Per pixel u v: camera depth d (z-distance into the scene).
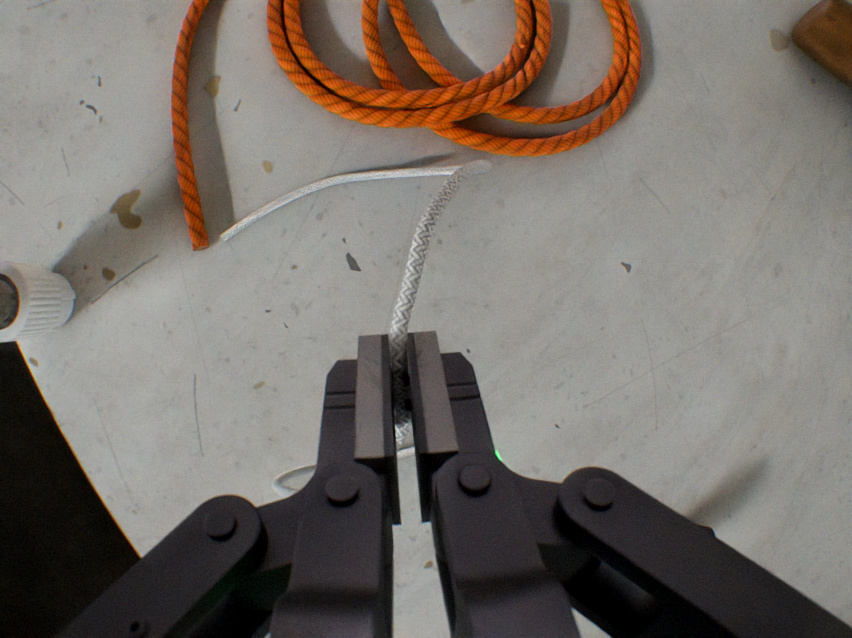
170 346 0.205
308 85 0.197
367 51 0.200
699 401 0.233
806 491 0.249
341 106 0.198
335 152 0.208
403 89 0.201
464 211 0.215
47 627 0.929
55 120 0.191
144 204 0.200
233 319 0.208
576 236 0.221
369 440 0.075
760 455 0.241
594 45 0.217
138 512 0.207
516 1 0.205
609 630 0.063
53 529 0.918
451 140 0.213
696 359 0.232
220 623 0.062
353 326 0.213
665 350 0.229
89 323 0.200
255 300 0.208
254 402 0.211
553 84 0.216
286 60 0.195
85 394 0.202
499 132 0.215
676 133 0.224
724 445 0.237
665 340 0.229
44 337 0.197
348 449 0.078
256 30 0.200
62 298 0.185
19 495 0.905
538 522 0.065
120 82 0.194
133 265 0.201
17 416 0.895
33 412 0.899
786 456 0.244
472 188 0.215
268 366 0.211
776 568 0.250
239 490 0.212
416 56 0.202
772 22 0.227
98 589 0.937
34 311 0.163
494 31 0.211
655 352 0.229
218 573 0.052
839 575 0.257
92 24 0.190
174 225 0.202
